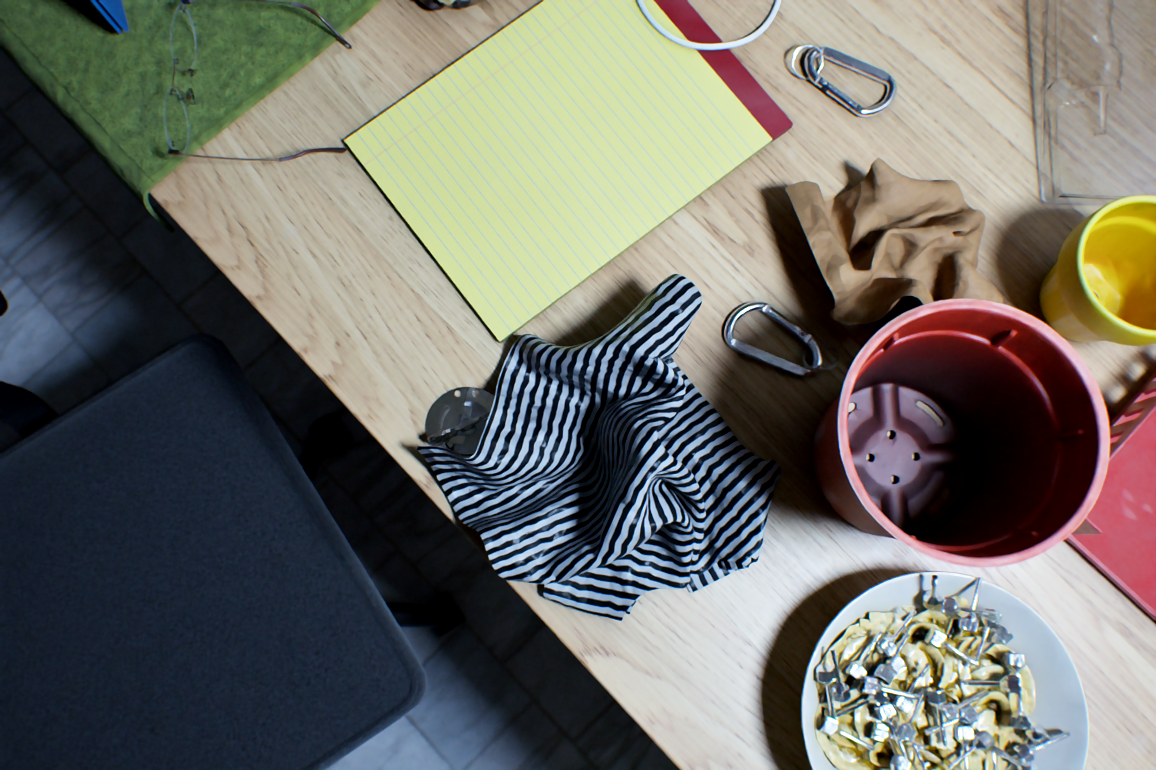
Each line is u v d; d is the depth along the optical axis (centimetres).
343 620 98.4
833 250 71.7
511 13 81.0
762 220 77.8
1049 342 59.9
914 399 75.0
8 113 157.7
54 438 101.8
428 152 78.0
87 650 97.5
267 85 79.5
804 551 73.2
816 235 72.4
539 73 79.2
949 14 81.0
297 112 79.5
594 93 78.9
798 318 76.4
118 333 151.2
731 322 75.5
